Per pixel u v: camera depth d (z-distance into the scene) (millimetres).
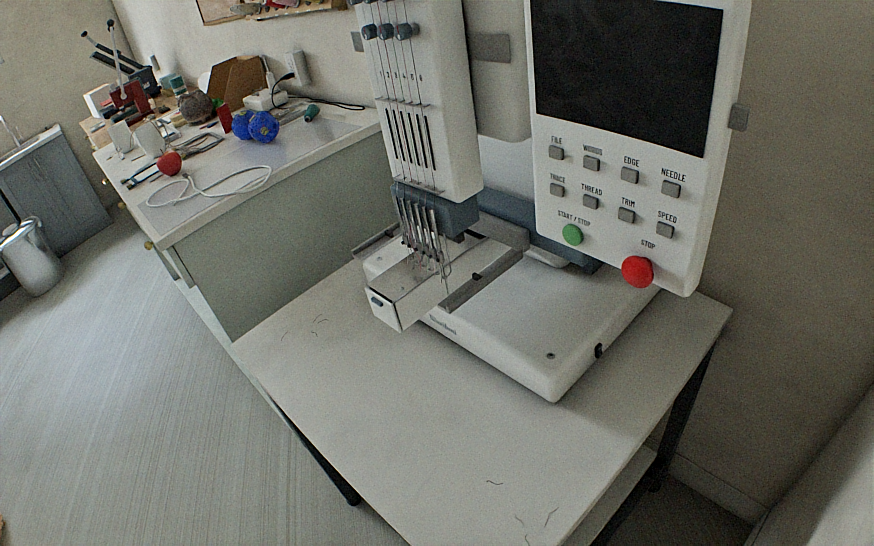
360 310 929
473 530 605
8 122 2475
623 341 810
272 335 906
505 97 470
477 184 564
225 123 1343
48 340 2201
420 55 438
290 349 873
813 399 861
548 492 634
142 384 1862
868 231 604
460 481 657
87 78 2816
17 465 1579
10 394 1913
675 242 400
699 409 1133
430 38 414
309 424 747
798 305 774
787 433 963
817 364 810
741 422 1051
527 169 716
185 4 1750
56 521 1386
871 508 431
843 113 533
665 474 1314
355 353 849
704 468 1255
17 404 1853
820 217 652
